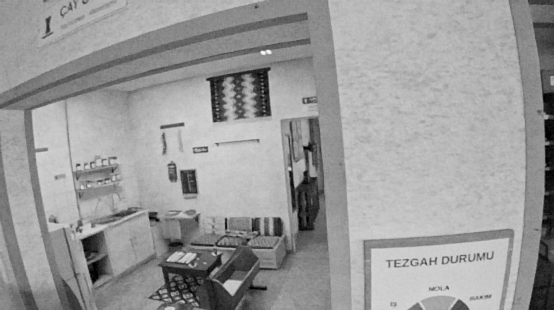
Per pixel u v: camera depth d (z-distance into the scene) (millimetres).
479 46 317
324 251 4257
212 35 422
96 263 3569
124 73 563
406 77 347
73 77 509
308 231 5229
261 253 3777
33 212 734
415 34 338
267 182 4275
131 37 445
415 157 353
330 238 390
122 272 3633
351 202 379
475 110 327
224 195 4475
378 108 359
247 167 4332
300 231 5272
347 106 369
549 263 1572
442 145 343
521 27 297
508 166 321
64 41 493
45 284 729
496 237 322
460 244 335
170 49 458
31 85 532
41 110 3091
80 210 3550
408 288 357
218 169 4458
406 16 338
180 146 4514
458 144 337
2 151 647
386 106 357
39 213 755
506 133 319
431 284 349
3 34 565
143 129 4766
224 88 4302
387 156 362
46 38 504
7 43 560
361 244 381
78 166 3521
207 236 4241
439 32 329
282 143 4160
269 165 4242
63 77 497
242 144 4318
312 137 7892
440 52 332
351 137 372
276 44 506
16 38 546
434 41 332
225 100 4315
